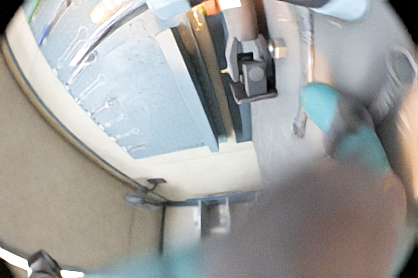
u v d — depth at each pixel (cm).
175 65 32.6
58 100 45.0
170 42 27.0
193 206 196.8
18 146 25.7
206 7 15.5
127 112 57.8
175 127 67.7
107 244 87.8
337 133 5.2
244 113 61.9
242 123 67.2
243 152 92.4
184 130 69.7
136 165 106.6
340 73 6.0
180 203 198.2
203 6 15.4
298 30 8.6
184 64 32.5
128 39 31.2
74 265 41.2
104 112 59.3
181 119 63.5
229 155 95.0
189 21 29.8
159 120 63.4
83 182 87.4
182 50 32.1
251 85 20.9
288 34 10.8
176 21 29.0
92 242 72.6
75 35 21.6
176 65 32.6
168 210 203.1
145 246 138.7
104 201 106.0
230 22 14.2
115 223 109.7
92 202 91.2
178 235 173.3
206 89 50.8
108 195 113.6
